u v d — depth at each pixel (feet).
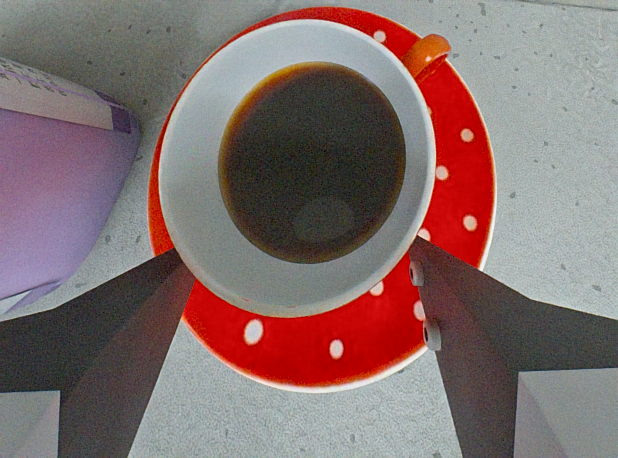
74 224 0.428
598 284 0.442
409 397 0.402
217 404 0.407
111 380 0.185
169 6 0.669
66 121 0.399
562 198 0.489
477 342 0.206
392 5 0.648
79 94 0.443
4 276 0.354
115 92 0.592
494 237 0.471
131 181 0.525
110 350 0.182
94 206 0.455
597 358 0.183
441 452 0.381
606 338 0.196
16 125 0.341
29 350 0.172
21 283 0.377
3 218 0.340
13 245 0.355
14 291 0.372
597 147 0.518
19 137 0.344
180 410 0.406
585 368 0.177
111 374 0.185
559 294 0.439
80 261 0.454
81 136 0.420
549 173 0.504
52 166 0.384
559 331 0.200
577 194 0.490
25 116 0.350
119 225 0.498
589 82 0.564
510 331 0.199
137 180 0.525
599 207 0.482
